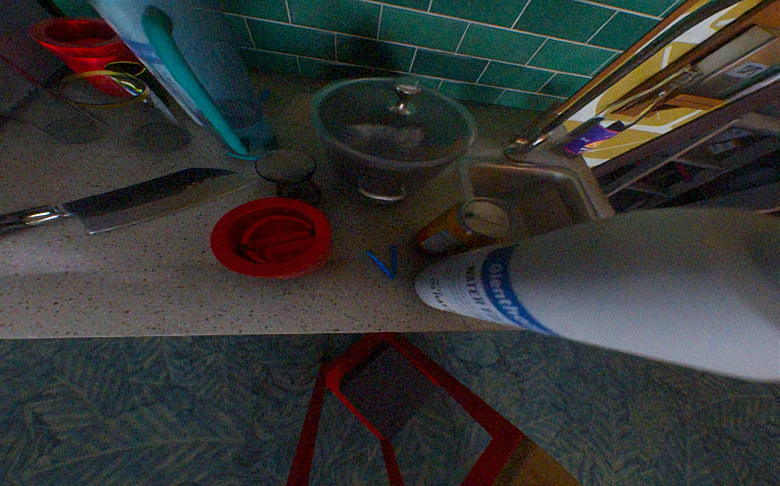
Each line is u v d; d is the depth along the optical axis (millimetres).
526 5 320
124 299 218
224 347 918
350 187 275
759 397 1168
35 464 703
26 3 292
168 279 232
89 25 299
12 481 682
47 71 317
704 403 1110
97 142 295
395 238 296
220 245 184
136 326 210
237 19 341
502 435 225
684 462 978
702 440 1030
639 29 347
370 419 695
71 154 281
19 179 257
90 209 245
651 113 501
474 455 879
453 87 451
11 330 195
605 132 362
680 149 1160
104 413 778
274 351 938
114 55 289
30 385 782
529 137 366
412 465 838
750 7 325
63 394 785
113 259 233
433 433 892
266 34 360
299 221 234
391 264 278
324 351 966
